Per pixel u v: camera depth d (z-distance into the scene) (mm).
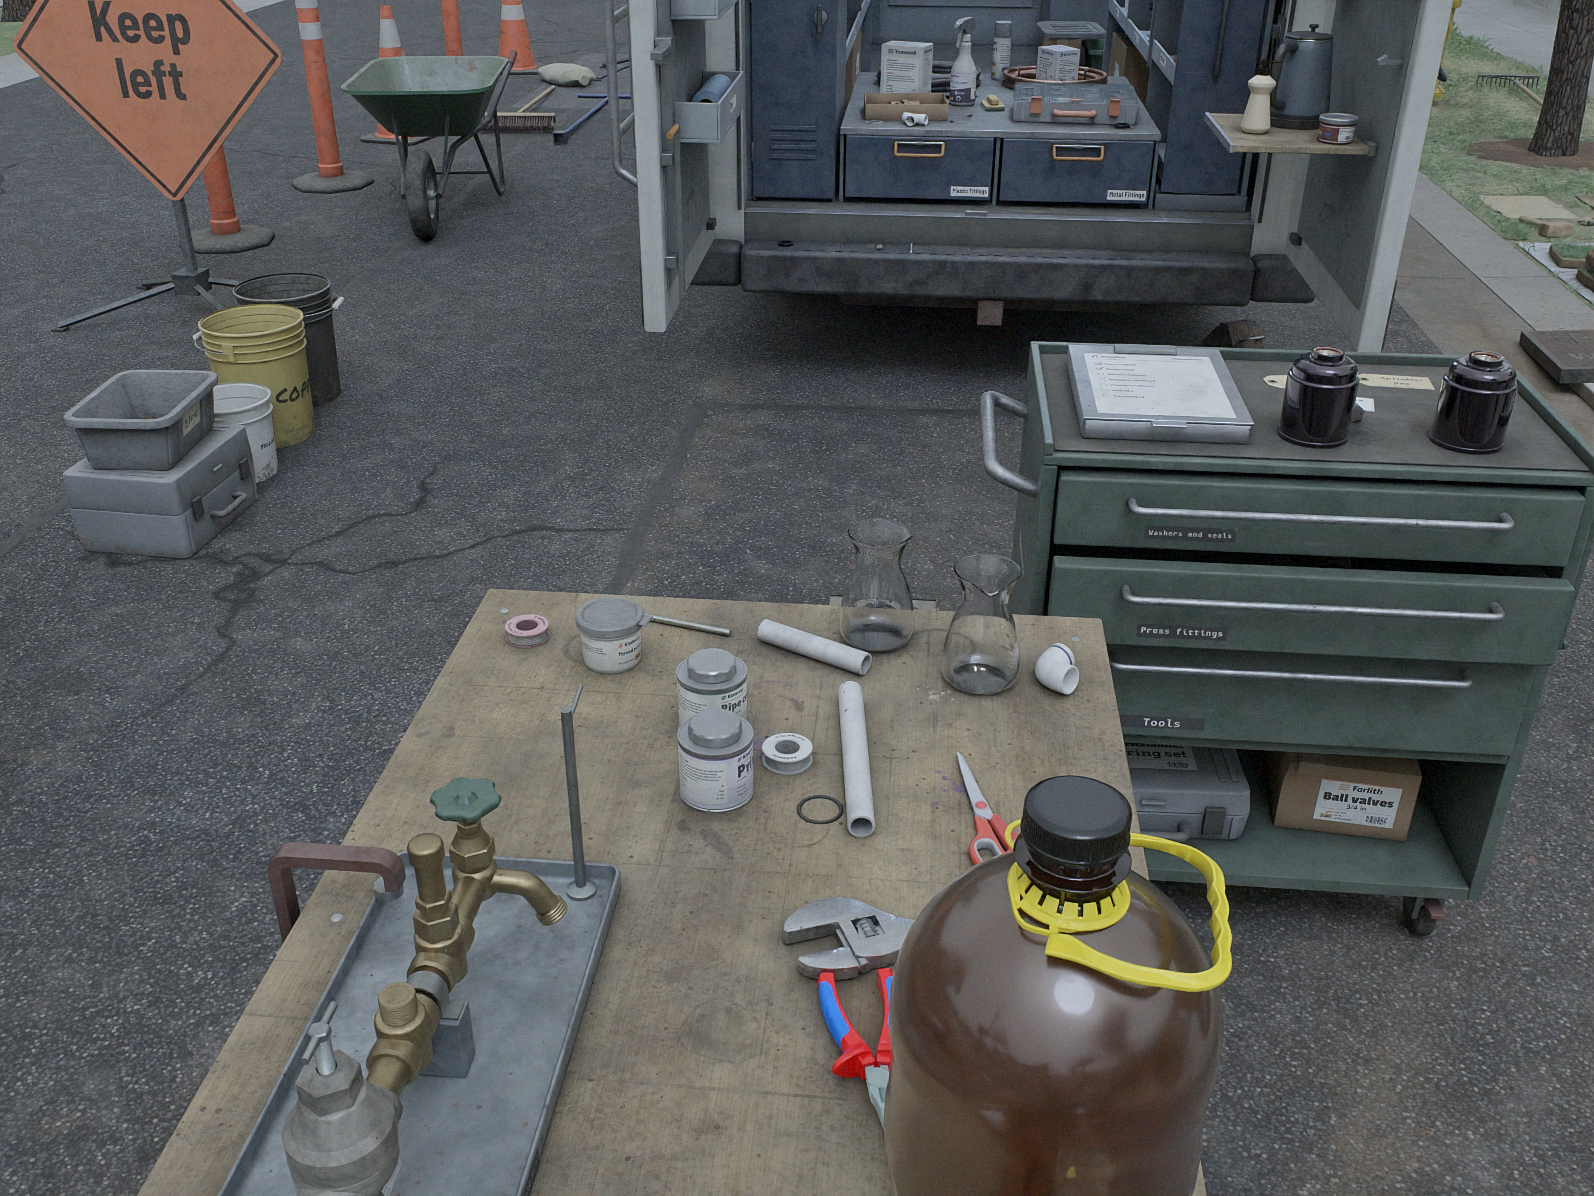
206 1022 2355
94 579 3683
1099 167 4643
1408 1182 2083
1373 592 2099
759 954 1257
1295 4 4222
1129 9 5659
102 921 2566
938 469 4282
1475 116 8852
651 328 3825
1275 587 2111
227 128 5165
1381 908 2595
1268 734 2283
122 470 3732
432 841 1094
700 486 4177
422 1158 1064
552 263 6161
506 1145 1074
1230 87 4505
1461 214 6821
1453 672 2199
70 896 2624
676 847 1384
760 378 4949
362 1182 936
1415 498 2072
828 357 5133
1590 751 3021
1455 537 2094
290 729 3092
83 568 3735
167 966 2467
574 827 1282
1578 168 7688
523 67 10333
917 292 4625
